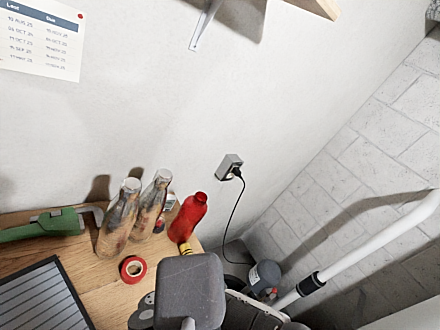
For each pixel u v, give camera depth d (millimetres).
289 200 1583
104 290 489
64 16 333
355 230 1265
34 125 421
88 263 515
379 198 1177
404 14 813
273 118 848
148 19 395
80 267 501
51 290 418
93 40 375
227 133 761
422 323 727
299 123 992
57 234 522
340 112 1147
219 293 54
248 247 1885
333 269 1025
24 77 361
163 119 573
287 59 657
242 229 1794
